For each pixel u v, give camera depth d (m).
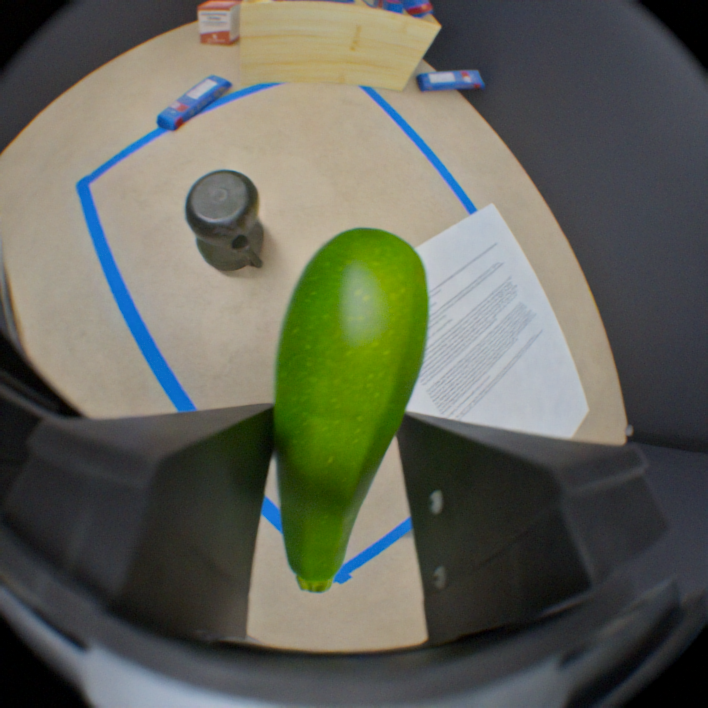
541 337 0.382
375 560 0.304
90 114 0.214
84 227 0.229
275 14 0.168
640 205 0.248
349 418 0.083
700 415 0.257
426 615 0.057
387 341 0.077
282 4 0.154
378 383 0.080
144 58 0.231
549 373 0.385
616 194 0.277
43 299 0.211
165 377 0.257
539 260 0.392
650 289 0.304
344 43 0.237
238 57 0.280
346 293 0.075
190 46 0.255
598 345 0.433
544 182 0.384
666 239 0.233
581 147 0.279
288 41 0.220
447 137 0.360
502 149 0.392
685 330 0.260
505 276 0.368
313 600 0.281
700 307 0.215
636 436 0.436
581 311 0.419
